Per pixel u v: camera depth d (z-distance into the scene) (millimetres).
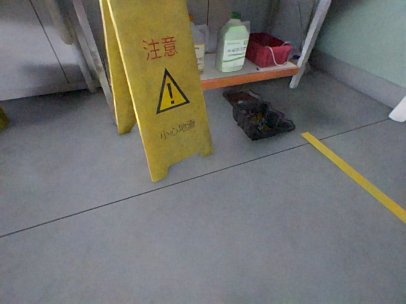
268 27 1395
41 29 981
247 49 1276
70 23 960
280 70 1199
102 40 1106
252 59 1256
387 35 1150
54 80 1146
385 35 1158
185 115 714
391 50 1151
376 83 1257
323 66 1545
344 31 1350
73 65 1133
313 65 1620
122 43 513
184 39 604
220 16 1259
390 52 1157
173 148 740
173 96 657
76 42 1015
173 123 698
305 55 1193
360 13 1241
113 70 667
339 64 1432
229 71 1153
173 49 596
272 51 1118
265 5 1321
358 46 1297
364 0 1206
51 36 1013
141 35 532
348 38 1339
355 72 1350
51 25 985
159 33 556
